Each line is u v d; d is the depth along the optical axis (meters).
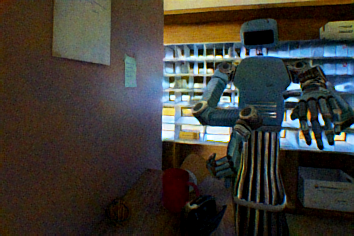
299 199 2.005
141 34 0.828
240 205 1.062
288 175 2.094
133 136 0.756
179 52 2.368
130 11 0.721
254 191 1.048
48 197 0.364
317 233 1.626
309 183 1.861
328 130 0.445
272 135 1.032
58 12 0.387
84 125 0.474
